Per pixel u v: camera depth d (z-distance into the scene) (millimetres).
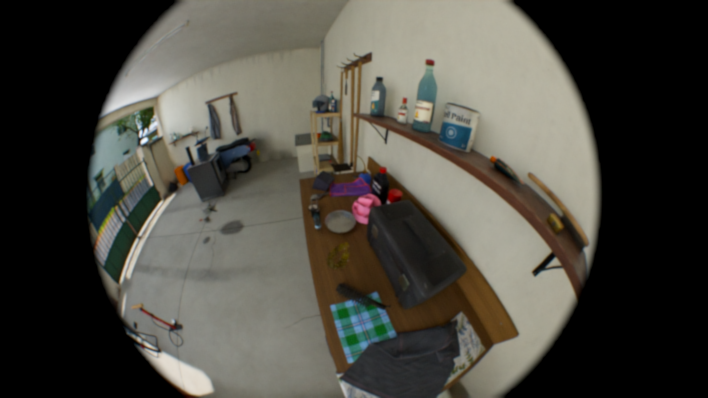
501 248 298
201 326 637
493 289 298
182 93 1673
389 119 684
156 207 1827
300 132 3421
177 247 1261
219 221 1798
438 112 481
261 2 485
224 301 944
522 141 201
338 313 411
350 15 803
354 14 740
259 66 2188
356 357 285
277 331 847
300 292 1174
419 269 371
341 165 1594
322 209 846
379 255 571
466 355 203
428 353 255
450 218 527
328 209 848
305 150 2788
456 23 195
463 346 239
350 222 753
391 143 864
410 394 143
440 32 282
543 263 132
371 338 337
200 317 707
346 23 935
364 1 534
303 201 900
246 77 2231
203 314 748
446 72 368
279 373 535
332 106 1681
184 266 1086
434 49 358
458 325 316
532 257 178
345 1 710
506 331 162
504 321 193
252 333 778
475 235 408
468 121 284
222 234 1615
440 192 568
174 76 1052
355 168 1400
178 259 1125
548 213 113
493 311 257
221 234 1612
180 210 1878
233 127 2724
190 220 1723
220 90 2148
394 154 858
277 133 3254
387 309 420
